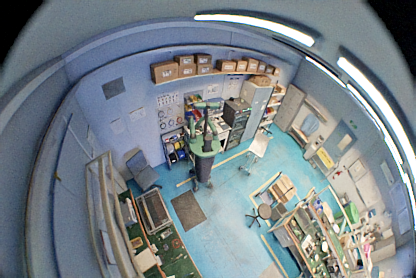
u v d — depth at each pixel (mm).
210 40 1570
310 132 3815
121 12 297
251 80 2583
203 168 2395
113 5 163
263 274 2237
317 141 3314
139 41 1096
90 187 1143
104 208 868
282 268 2290
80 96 1098
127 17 475
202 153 2074
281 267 2304
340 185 3238
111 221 842
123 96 1598
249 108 2772
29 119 248
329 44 244
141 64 1389
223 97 2814
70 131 894
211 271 2256
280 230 2227
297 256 2297
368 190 2031
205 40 1540
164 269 1643
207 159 2203
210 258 2388
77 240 609
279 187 2901
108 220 828
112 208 1588
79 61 748
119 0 143
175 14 813
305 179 3608
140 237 1494
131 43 1056
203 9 567
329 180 3691
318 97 2971
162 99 2070
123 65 1238
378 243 1366
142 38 1083
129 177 3005
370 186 1932
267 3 201
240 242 2588
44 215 350
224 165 3534
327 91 2548
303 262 2167
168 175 3231
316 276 1510
